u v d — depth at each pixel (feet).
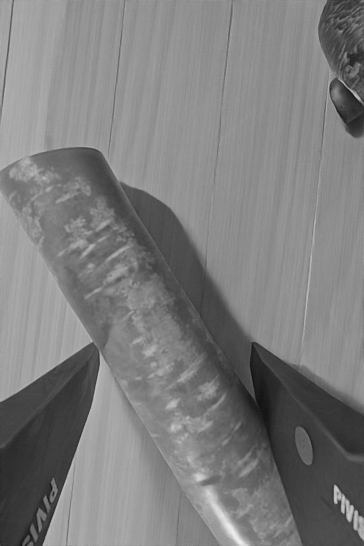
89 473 0.425
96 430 0.425
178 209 0.432
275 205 0.438
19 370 0.421
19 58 0.422
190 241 0.432
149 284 0.328
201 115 0.434
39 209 0.318
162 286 0.336
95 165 0.334
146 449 0.429
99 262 0.318
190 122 0.433
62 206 0.315
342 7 0.335
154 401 0.326
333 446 0.231
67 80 0.425
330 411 0.263
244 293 0.436
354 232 0.444
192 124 0.433
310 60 0.442
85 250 0.317
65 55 0.425
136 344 0.320
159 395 0.323
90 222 0.318
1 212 0.420
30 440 0.253
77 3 0.426
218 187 0.435
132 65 0.429
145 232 0.355
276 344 0.438
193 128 0.433
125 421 0.427
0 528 0.224
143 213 0.429
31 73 0.423
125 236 0.329
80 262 0.319
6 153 0.421
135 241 0.334
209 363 0.336
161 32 0.431
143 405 0.334
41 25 0.424
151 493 0.429
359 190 0.445
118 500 0.427
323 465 0.245
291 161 0.440
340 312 0.443
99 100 0.427
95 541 0.425
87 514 0.424
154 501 0.429
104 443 0.426
